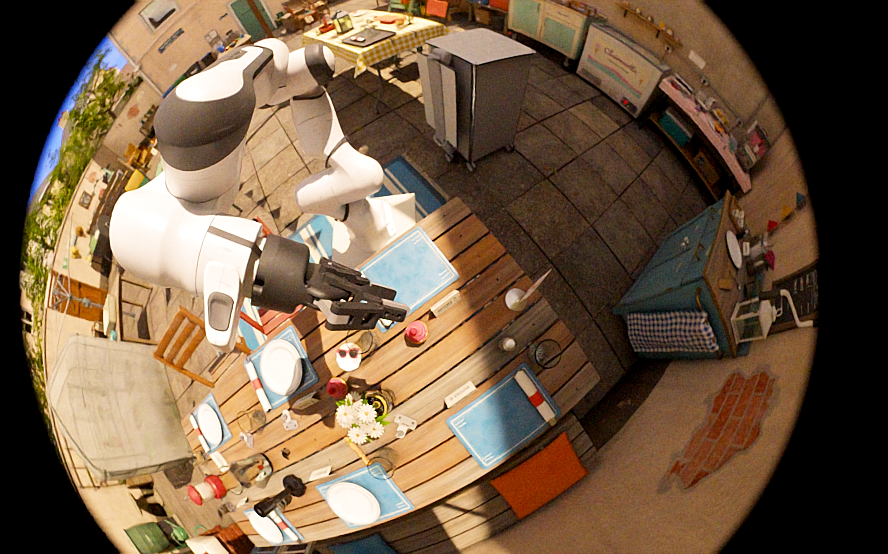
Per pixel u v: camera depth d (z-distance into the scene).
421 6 2.476
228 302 0.164
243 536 1.116
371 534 0.802
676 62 0.759
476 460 0.612
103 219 1.588
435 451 0.638
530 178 1.611
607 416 1.036
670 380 0.781
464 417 0.649
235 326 0.186
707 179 1.200
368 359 0.727
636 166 1.537
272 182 1.920
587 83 1.844
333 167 0.552
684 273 0.702
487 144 1.483
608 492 0.560
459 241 0.776
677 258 0.877
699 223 0.814
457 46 0.886
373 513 0.581
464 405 0.663
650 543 0.184
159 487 1.296
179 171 0.130
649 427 0.680
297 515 0.608
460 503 0.815
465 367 0.688
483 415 0.644
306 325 0.775
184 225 0.145
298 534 0.577
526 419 0.623
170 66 2.504
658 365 0.971
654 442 0.579
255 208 1.877
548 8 1.262
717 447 0.242
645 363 1.111
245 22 3.198
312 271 0.252
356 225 0.745
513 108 1.249
